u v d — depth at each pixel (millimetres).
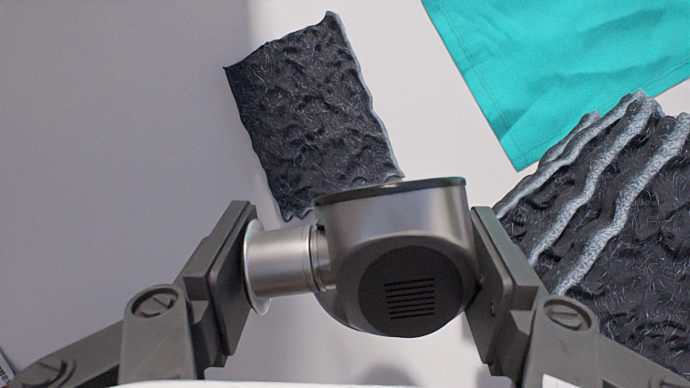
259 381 327
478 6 273
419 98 286
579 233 186
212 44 292
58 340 337
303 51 273
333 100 275
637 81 272
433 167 291
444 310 111
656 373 73
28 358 341
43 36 302
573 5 268
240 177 304
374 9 280
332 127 279
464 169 290
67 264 326
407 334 121
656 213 168
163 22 293
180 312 79
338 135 276
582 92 275
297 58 274
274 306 317
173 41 294
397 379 317
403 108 287
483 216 111
